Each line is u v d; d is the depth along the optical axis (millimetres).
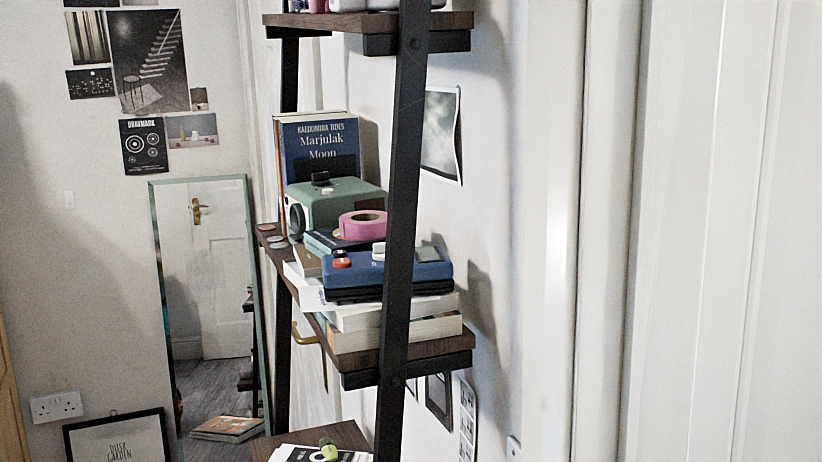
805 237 782
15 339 2339
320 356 1738
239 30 2302
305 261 871
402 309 733
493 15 712
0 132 2179
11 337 2333
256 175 2250
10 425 2227
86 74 2212
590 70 576
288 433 1331
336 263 767
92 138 2265
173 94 2308
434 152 888
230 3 2298
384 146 1079
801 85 730
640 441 691
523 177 695
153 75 2275
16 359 2355
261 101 2090
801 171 757
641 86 589
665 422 695
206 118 2358
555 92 596
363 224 862
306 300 784
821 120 749
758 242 767
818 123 749
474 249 821
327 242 864
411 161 697
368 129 1143
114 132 2282
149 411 2516
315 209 954
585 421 663
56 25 2158
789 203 763
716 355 777
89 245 2341
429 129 897
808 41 719
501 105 719
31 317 2338
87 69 2209
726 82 694
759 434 837
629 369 651
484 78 747
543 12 594
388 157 1068
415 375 776
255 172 2252
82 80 2212
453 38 697
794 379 831
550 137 609
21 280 2301
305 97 1549
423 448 1079
